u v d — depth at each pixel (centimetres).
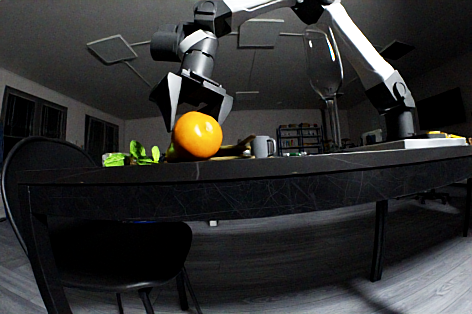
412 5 147.0
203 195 17.5
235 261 131.2
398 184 18.4
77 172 16.7
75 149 61.1
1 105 178.3
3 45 127.7
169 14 191.4
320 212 241.5
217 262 130.5
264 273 111.9
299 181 17.9
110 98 422.6
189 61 28.5
